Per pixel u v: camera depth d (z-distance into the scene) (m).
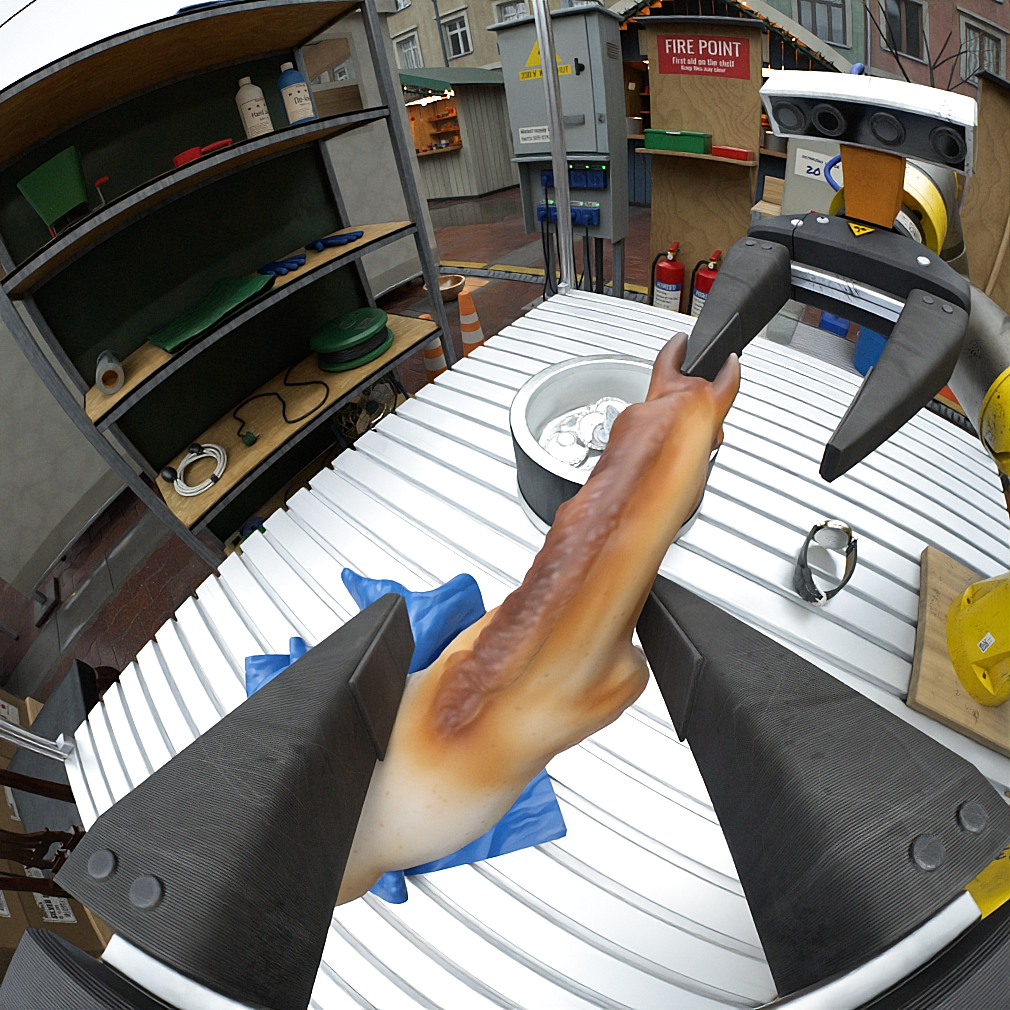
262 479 1.378
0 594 1.481
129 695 0.315
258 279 0.771
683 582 0.344
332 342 1.100
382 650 0.076
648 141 1.239
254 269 1.019
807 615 0.294
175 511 0.879
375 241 0.926
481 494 0.438
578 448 0.402
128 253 0.678
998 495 0.306
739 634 0.061
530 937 0.176
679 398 0.066
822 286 0.123
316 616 0.366
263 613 0.374
